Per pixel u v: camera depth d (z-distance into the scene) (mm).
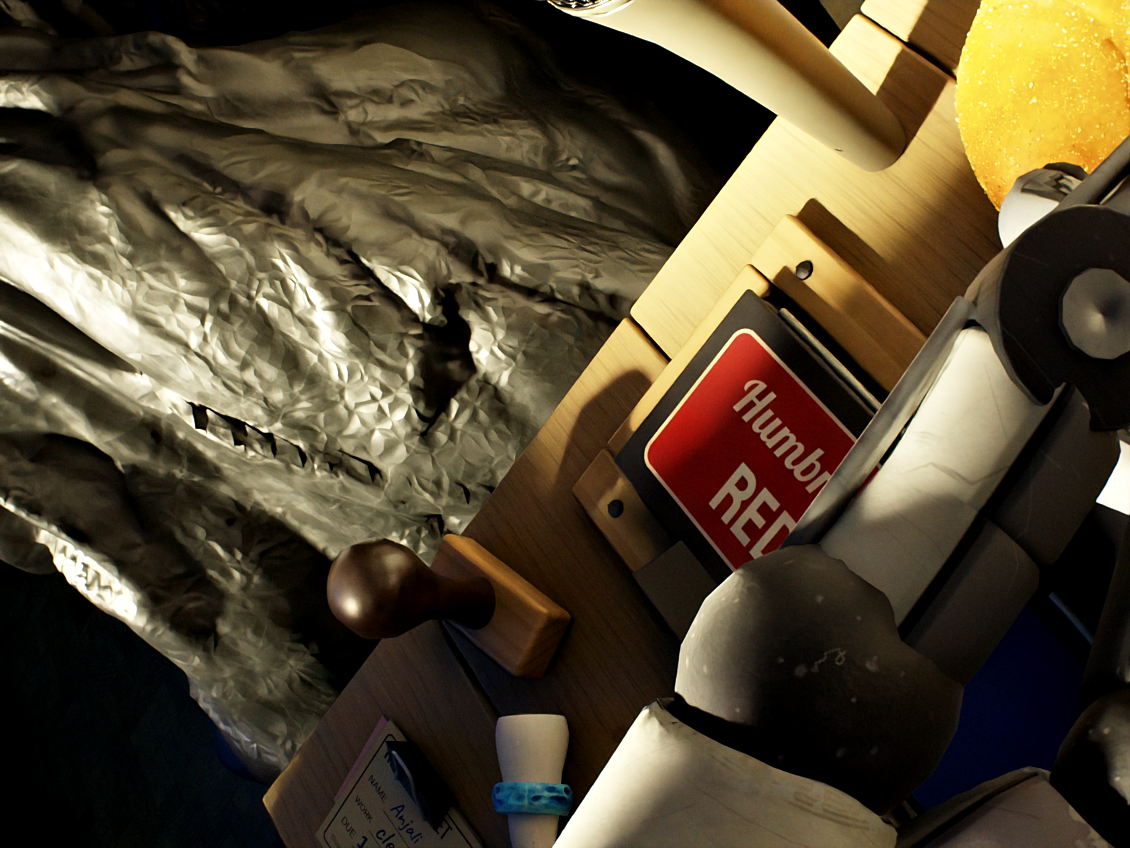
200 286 544
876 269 367
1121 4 273
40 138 549
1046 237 73
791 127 398
